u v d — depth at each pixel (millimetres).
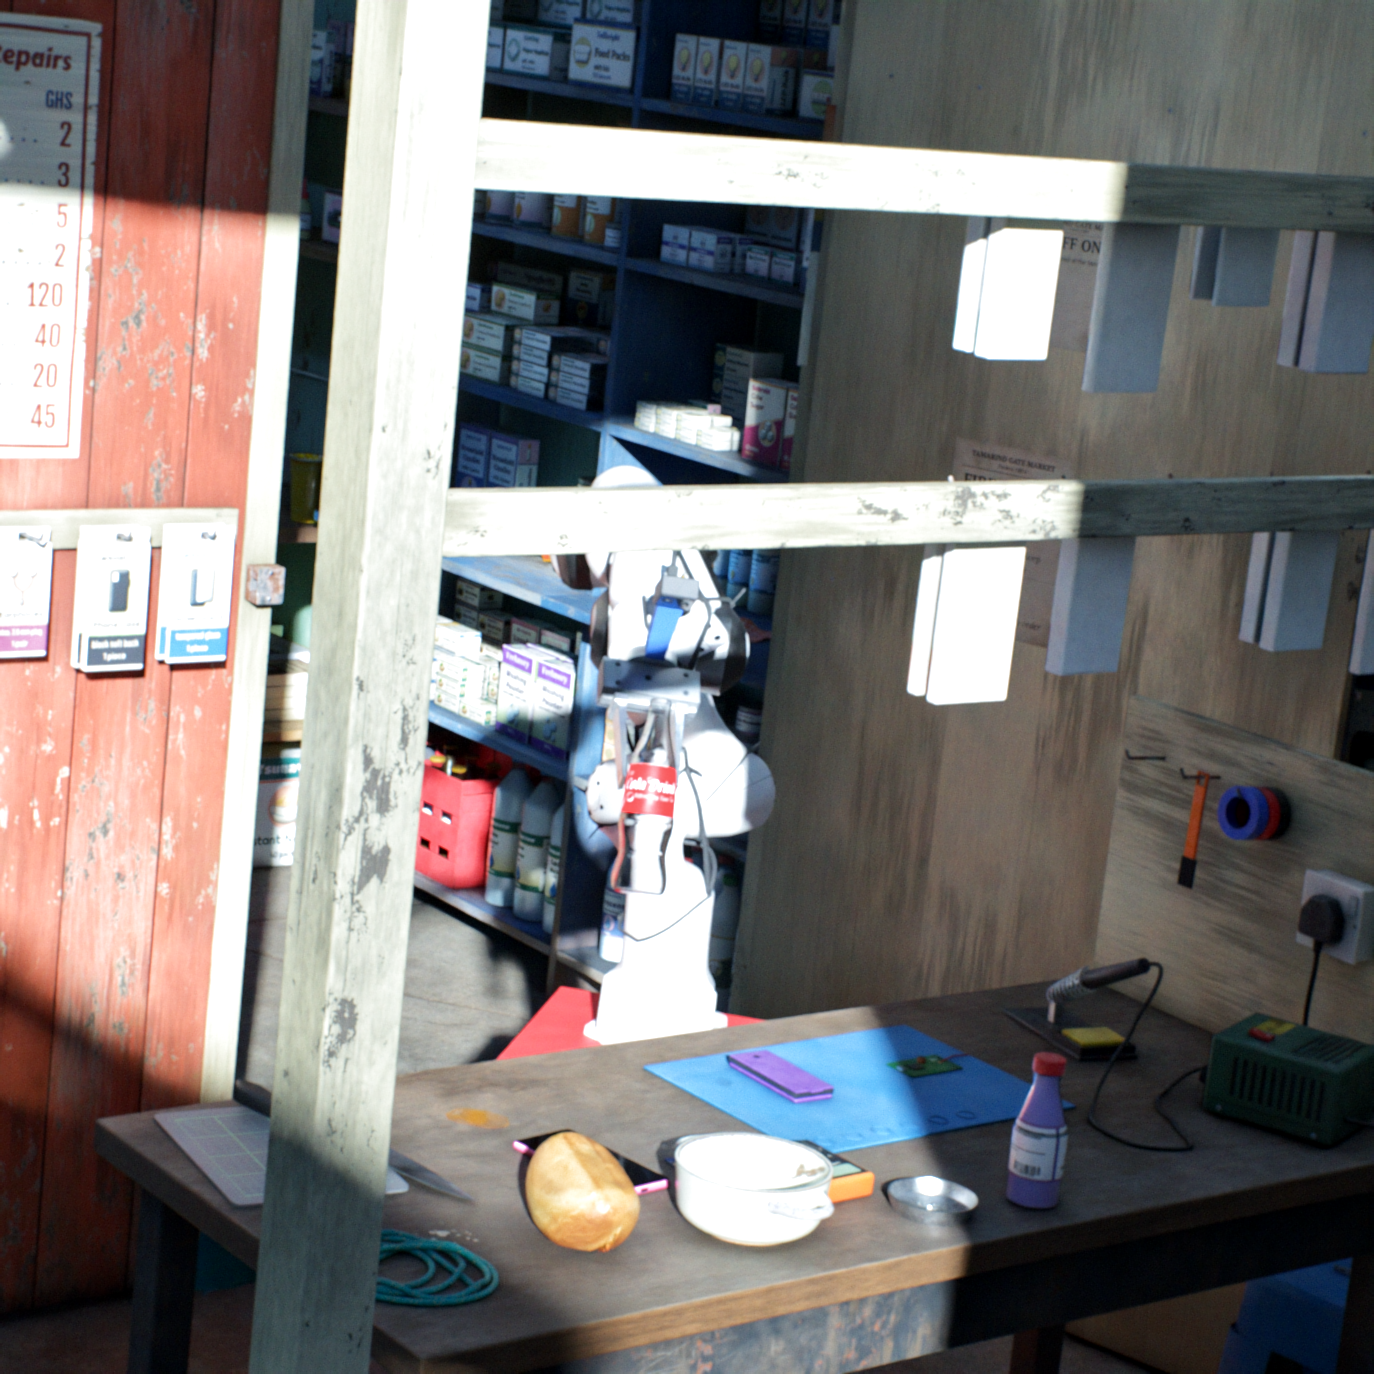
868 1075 3531
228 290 4368
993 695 2921
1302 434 4457
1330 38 4370
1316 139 4397
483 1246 2965
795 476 5101
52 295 4209
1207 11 4479
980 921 4881
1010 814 4825
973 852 4875
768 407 5552
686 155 2527
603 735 6028
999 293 2803
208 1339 4560
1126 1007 3884
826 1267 3002
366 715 2414
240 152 4330
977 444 4790
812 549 5002
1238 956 3780
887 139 4832
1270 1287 4010
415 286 2350
